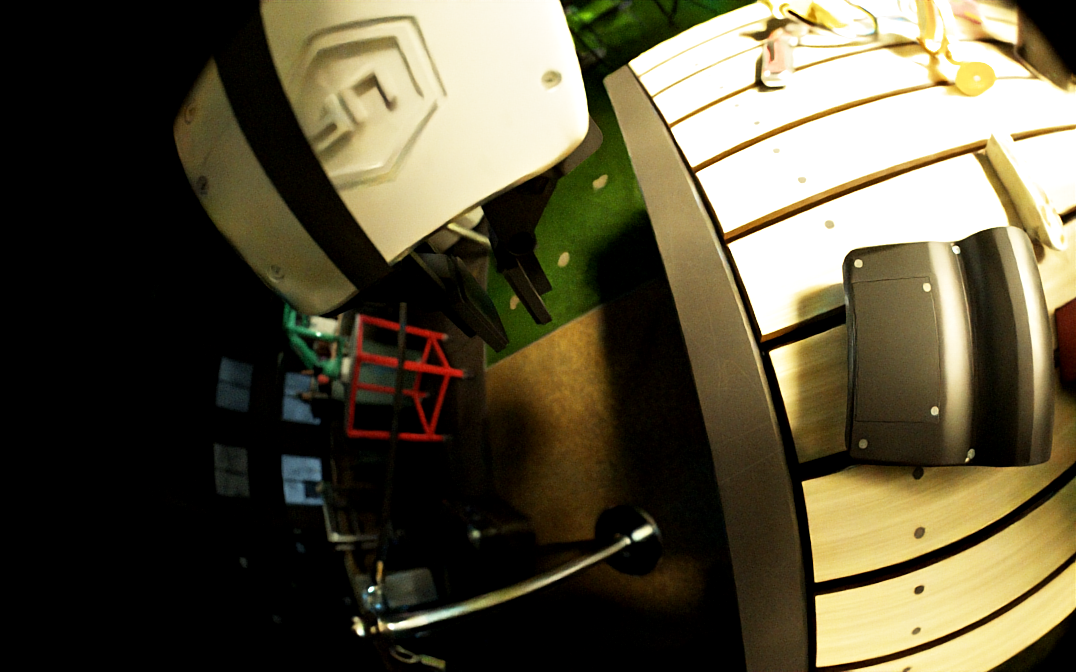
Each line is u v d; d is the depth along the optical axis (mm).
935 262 93
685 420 990
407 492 2481
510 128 52
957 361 83
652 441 1043
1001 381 61
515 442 1466
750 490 169
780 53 178
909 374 99
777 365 176
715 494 882
